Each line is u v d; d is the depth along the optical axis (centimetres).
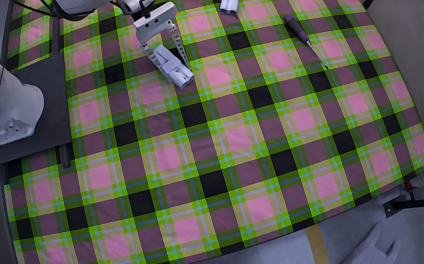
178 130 73.2
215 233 66.2
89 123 74.0
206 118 74.0
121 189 69.2
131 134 73.0
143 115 74.4
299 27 78.3
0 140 69.3
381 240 135.5
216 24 82.0
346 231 138.0
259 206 67.8
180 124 73.6
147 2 56.4
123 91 76.4
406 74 108.3
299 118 73.7
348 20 82.9
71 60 79.6
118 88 76.7
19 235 65.3
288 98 75.3
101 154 71.7
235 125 73.4
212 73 77.5
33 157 71.5
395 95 75.5
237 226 66.6
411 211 139.1
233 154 71.4
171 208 67.9
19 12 86.8
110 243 65.5
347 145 71.6
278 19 82.5
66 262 63.8
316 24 82.1
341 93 75.7
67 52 80.5
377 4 111.0
